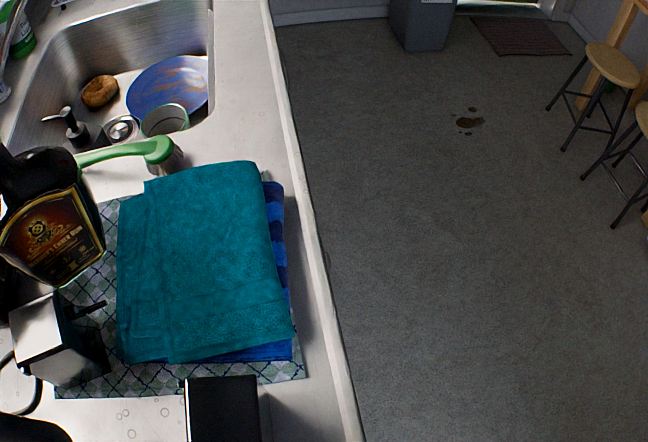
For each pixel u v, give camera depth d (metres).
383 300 1.371
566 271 1.416
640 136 1.440
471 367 1.246
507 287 1.389
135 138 0.757
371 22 2.188
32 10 0.783
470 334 1.304
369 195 1.584
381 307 1.358
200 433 0.273
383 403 1.194
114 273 0.433
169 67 0.850
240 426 0.277
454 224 1.522
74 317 0.339
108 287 0.423
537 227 1.517
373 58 2.012
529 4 2.436
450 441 1.122
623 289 1.367
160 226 0.430
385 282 1.404
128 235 0.441
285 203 0.488
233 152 0.527
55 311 0.310
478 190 1.603
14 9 0.473
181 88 0.822
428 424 1.154
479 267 1.431
